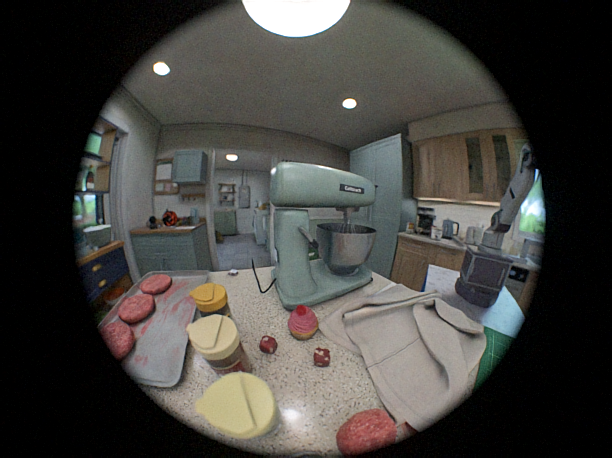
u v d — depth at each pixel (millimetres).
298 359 162
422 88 621
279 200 277
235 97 982
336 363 153
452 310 194
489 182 547
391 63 501
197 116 1116
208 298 152
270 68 681
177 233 1034
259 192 4683
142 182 902
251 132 1705
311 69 716
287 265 304
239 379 58
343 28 304
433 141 1011
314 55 565
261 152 1889
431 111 854
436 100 673
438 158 1009
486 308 186
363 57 522
